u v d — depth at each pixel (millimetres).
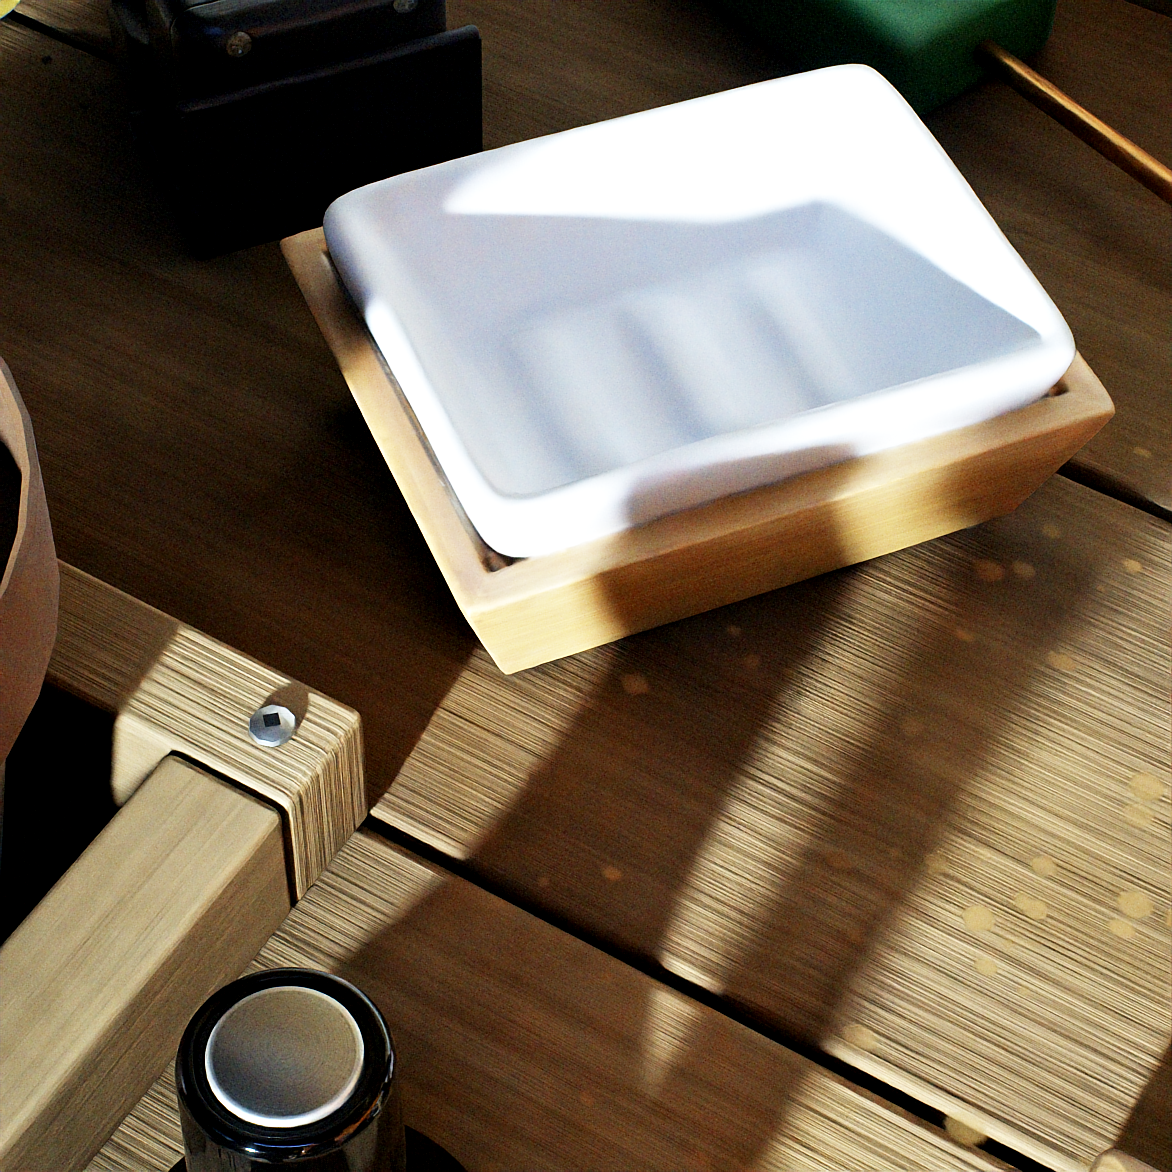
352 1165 365
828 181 539
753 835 481
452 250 517
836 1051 455
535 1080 450
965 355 507
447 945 466
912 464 486
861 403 478
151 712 458
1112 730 496
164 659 465
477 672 502
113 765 469
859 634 509
